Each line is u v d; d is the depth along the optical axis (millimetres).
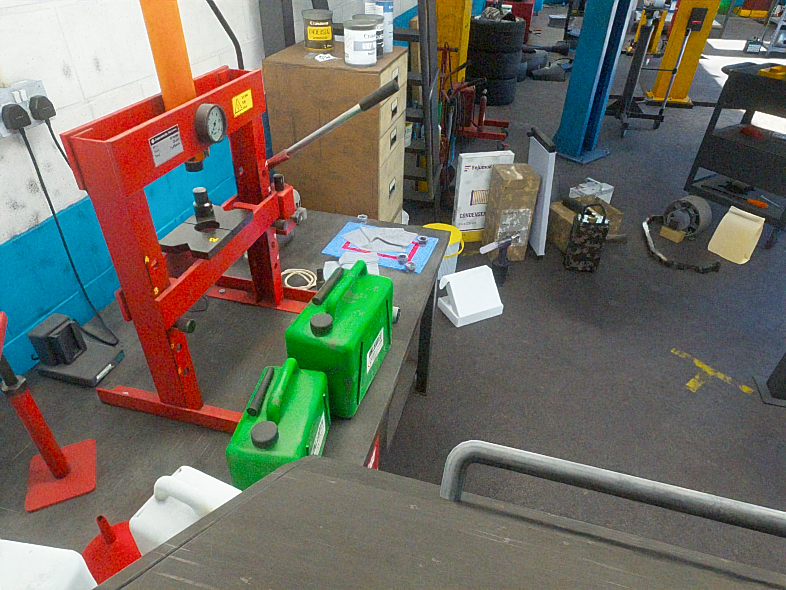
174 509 793
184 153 1004
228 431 1193
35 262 1349
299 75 1850
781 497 2049
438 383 2482
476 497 557
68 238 1434
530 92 6636
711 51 8817
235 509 401
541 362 2619
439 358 2622
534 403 2397
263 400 1050
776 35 8302
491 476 2079
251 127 1255
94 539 984
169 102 1013
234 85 1129
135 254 958
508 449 522
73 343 1336
